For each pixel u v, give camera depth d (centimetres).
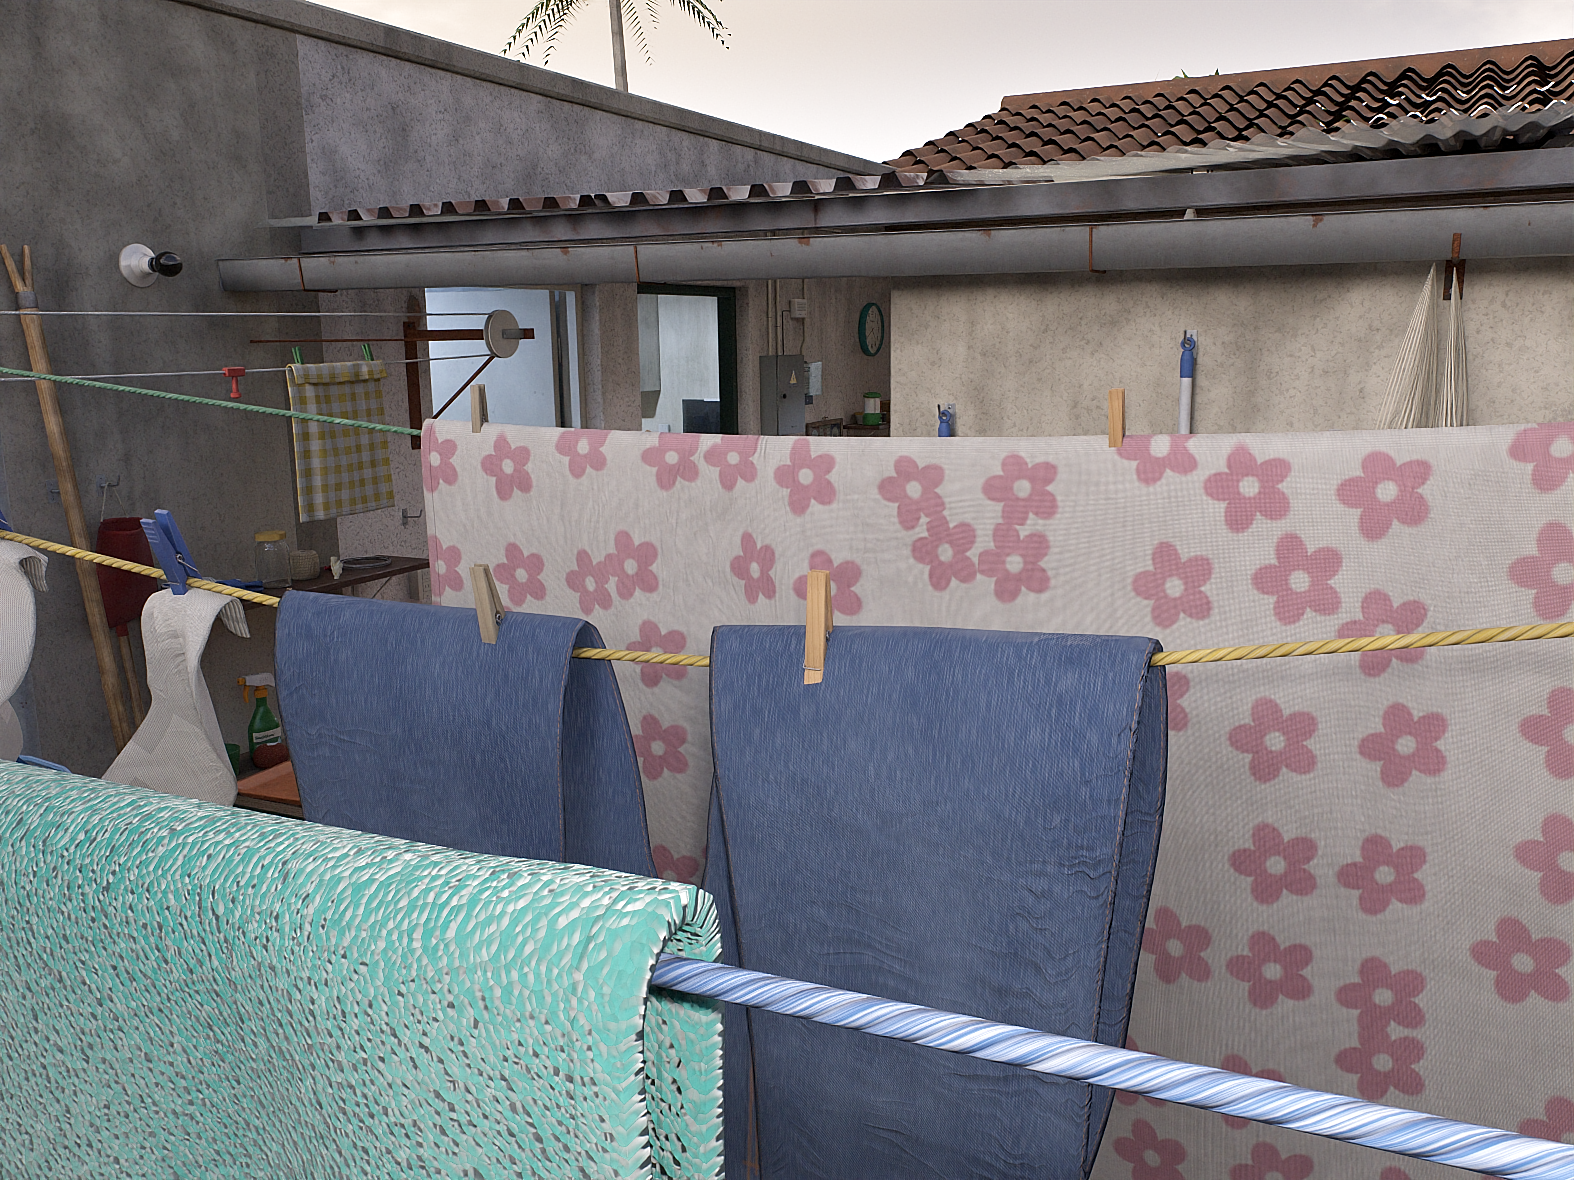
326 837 26.9
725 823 68.3
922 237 248.9
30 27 285.9
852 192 306.2
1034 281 258.3
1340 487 90.1
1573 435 84.2
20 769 31.6
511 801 74.7
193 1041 28.0
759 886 68.3
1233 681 95.0
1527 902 90.0
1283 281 238.3
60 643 301.5
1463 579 89.1
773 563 110.5
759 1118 71.7
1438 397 209.5
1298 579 92.2
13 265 283.4
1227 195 249.4
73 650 304.5
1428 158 233.8
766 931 68.7
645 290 518.4
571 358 482.6
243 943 26.3
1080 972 60.6
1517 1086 92.3
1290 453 91.6
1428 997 95.1
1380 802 93.0
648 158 501.1
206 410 331.8
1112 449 97.2
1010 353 262.9
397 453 392.7
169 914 27.2
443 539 127.0
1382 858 93.9
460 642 75.6
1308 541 91.5
